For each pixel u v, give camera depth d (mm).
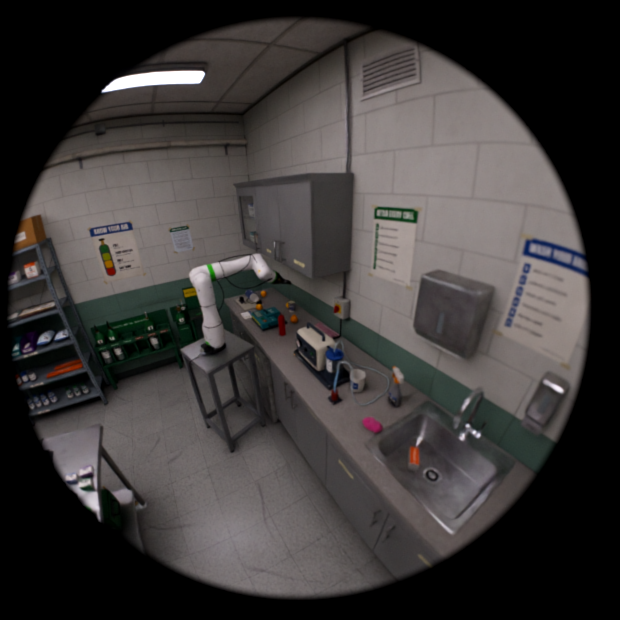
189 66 1352
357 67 1239
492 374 1085
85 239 2359
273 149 2292
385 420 1318
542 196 745
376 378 1615
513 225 868
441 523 832
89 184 2204
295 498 1769
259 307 2565
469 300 983
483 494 902
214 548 1450
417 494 954
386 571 1271
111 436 2263
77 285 2459
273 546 1473
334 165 1652
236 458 2086
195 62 1360
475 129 872
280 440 2238
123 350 2828
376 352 1786
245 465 2026
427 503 914
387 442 1251
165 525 1567
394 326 1570
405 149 1177
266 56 1406
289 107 1897
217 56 1329
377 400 1448
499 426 1095
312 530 1559
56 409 2530
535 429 851
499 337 1024
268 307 2650
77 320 2526
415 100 1043
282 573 1314
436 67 890
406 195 1254
